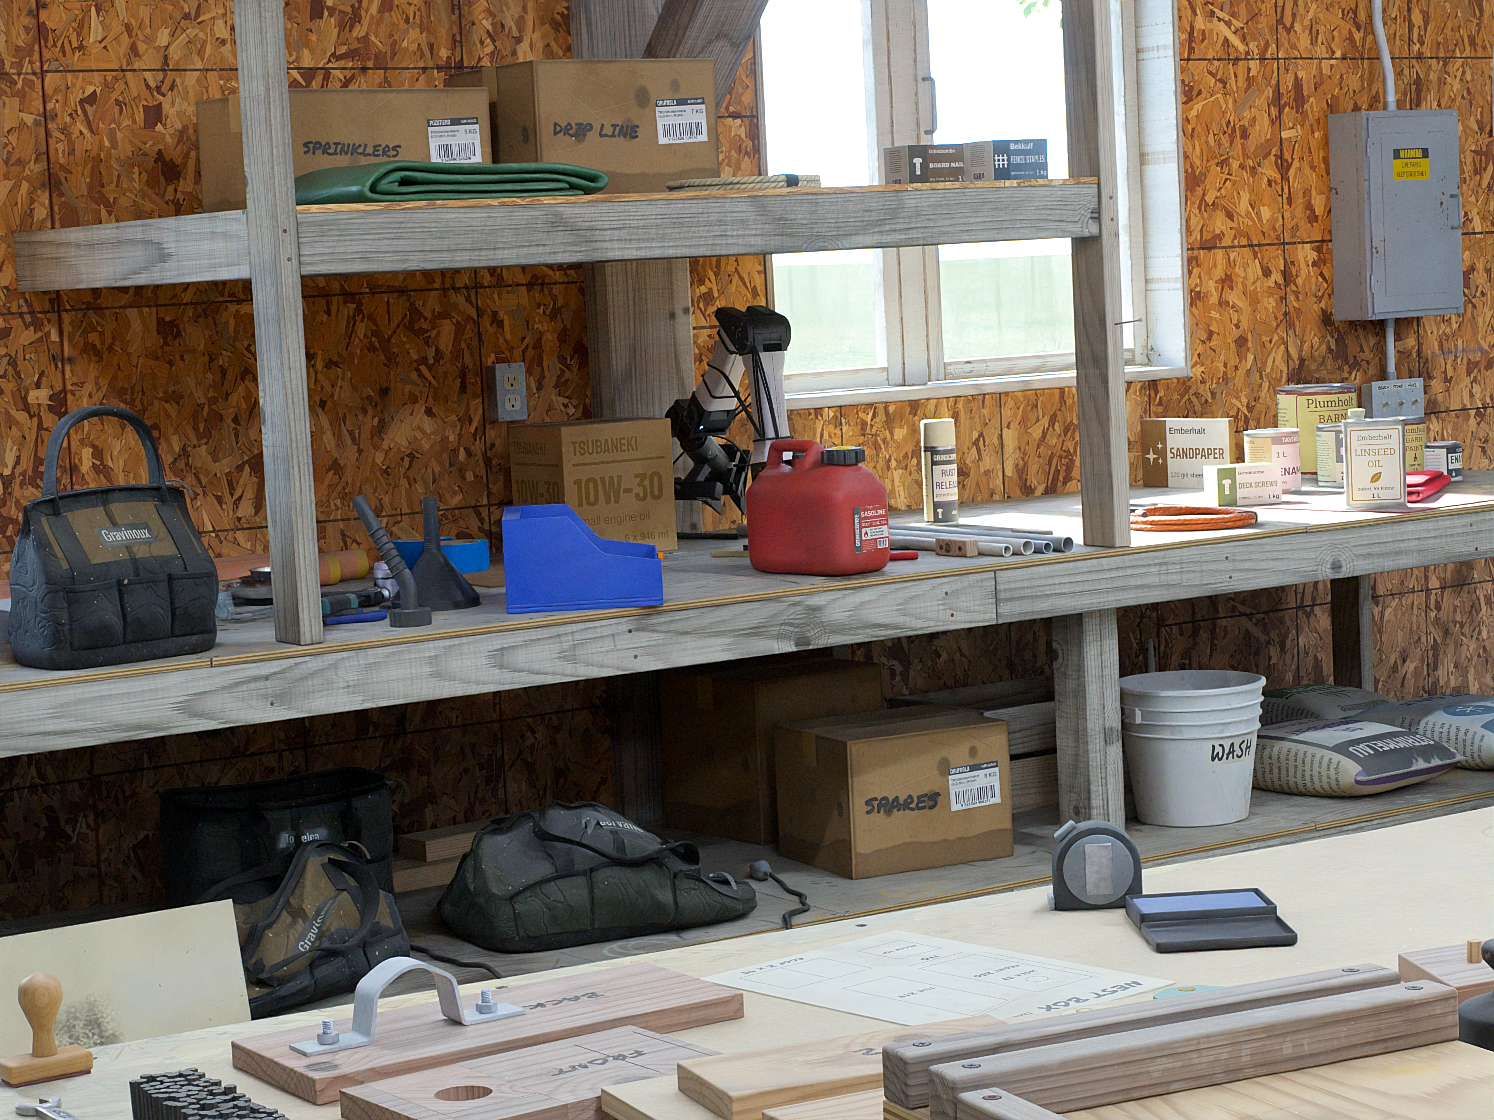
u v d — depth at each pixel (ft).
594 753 19.546
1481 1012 5.934
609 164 17.180
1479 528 18.896
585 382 19.372
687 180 16.354
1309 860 8.869
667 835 19.007
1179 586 17.591
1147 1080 5.367
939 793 17.544
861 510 16.552
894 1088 5.409
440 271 18.775
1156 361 22.309
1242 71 22.233
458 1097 6.632
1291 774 19.192
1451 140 22.894
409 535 18.750
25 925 17.273
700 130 17.489
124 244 15.953
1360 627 22.187
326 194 15.113
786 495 16.696
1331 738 19.185
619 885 15.906
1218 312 22.225
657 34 18.519
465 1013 7.235
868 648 20.674
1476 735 19.647
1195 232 22.067
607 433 18.322
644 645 15.649
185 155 17.833
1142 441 21.539
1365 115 22.420
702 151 17.509
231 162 16.658
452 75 17.660
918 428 20.808
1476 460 23.741
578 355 19.334
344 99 16.432
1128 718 18.398
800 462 16.753
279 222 14.454
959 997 7.429
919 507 20.846
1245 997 5.655
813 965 7.846
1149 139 22.145
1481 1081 5.373
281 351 14.500
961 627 16.751
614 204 15.467
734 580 16.653
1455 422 23.596
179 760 18.004
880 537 16.659
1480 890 8.351
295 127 16.255
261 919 15.060
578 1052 6.864
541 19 19.068
